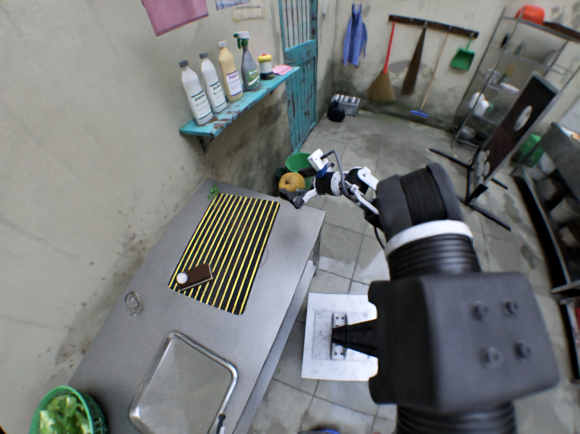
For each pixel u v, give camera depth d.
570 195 1.270
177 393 0.391
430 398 0.079
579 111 1.166
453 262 0.137
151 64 0.459
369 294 0.236
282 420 0.814
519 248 1.280
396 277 0.176
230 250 0.655
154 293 0.567
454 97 2.007
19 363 0.250
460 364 0.080
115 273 0.543
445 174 0.174
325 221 1.600
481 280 0.107
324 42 1.786
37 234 0.302
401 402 0.107
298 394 0.900
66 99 0.293
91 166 0.404
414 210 0.191
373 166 1.968
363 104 2.691
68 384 0.359
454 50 1.599
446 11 1.339
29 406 0.251
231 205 0.772
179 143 0.688
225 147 0.971
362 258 1.391
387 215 0.204
